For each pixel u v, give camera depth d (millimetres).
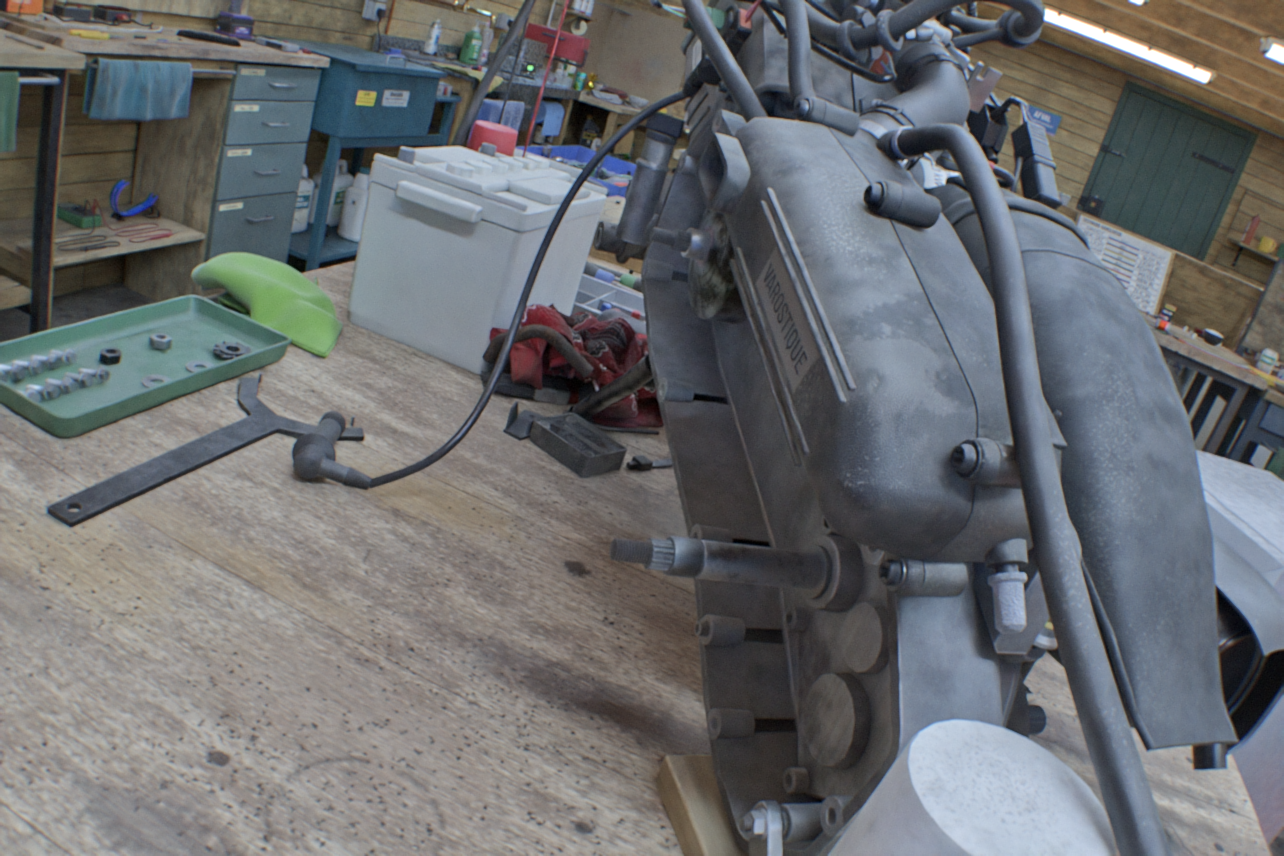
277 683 441
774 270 338
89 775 348
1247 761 1299
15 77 1643
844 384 284
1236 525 1222
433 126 4401
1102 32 4334
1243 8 3148
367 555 568
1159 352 380
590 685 521
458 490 679
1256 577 444
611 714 503
